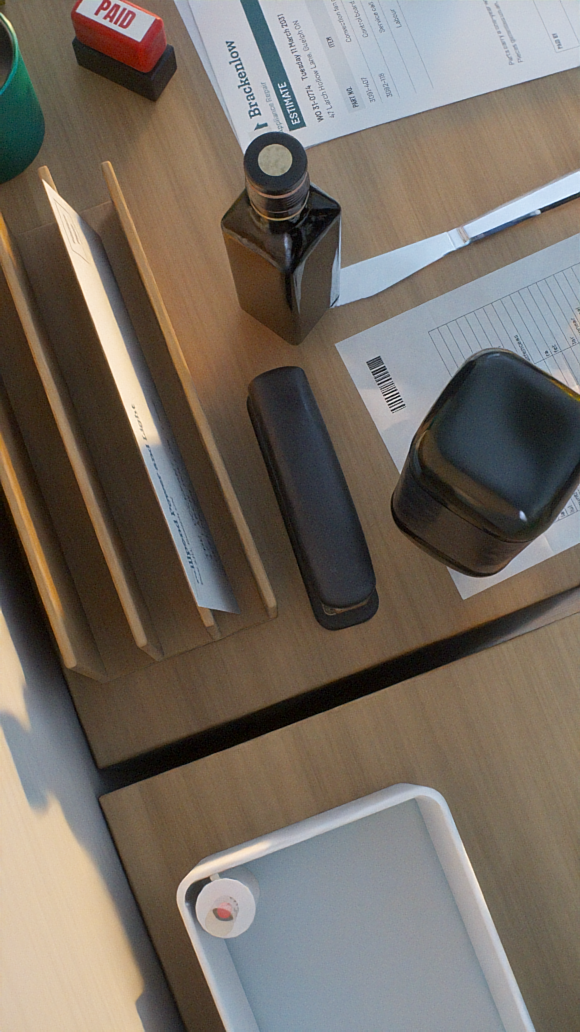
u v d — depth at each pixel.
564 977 0.740
